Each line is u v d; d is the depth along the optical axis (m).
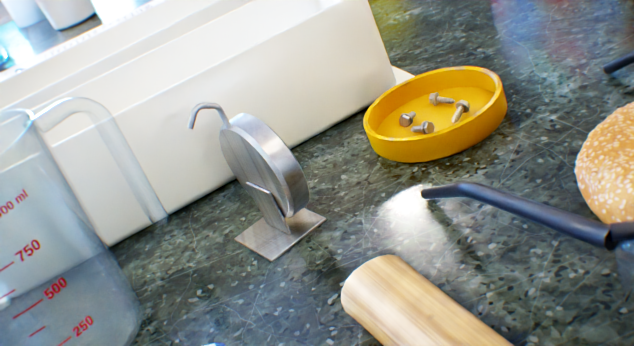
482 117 0.367
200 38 0.498
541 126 0.364
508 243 0.295
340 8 0.424
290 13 0.518
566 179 0.318
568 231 0.233
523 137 0.361
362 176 0.387
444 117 0.405
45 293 0.290
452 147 0.368
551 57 0.427
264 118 0.430
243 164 0.356
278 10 0.514
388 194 0.362
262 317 0.313
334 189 0.386
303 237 0.355
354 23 0.431
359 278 0.272
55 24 1.134
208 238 0.391
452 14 0.551
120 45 0.623
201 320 0.328
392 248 0.321
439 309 0.242
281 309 0.313
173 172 0.419
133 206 0.416
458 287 0.283
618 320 0.240
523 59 0.438
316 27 0.422
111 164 0.402
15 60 1.065
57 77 0.608
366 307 0.262
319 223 0.360
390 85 0.457
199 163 0.423
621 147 0.280
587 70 0.397
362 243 0.333
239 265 0.356
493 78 0.395
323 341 0.285
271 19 0.514
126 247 0.417
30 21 1.309
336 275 0.319
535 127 0.365
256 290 0.332
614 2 0.461
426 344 0.231
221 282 0.349
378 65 0.448
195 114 0.325
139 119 0.400
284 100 0.431
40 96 0.511
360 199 0.368
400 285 0.260
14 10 1.304
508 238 0.298
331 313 0.298
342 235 0.345
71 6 1.118
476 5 0.549
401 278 0.263
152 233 0.420
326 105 0.443
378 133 0.418
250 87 0.419
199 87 0.407
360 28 0.434
